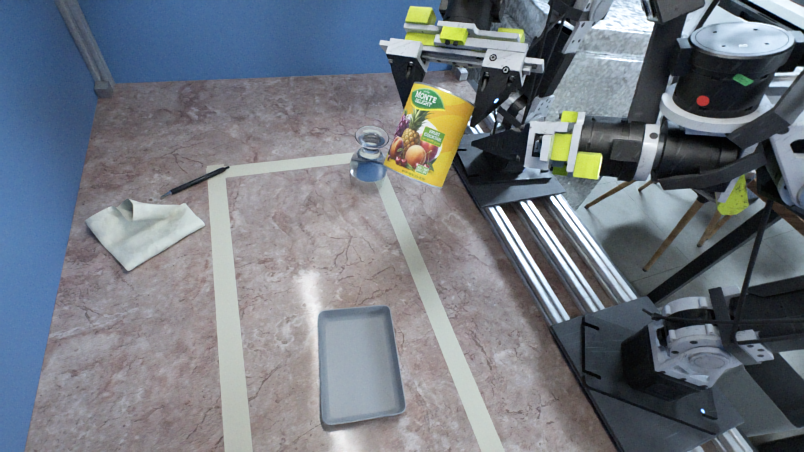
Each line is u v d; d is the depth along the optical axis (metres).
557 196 0.885
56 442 0.486
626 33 1.295
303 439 0.530
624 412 0.587
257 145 0.878
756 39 0.272
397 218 0.807
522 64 0.416
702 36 0.289
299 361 0.594
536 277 0.736
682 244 2.075
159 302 0.617
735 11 2.497
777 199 0.339
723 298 0.497
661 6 0.269
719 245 1.445
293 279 0.680
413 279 0.719
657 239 2.069
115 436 0.499
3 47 0.570
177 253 0.677
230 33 0.934
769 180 0.349
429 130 0.417
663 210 2.230
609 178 2.340
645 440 0.566
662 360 0.557
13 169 0.546
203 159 0.825
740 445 0.593
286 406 0.552
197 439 0.511
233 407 0.541
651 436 0.571
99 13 0.819
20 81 0.598
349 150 0.917
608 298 0.763
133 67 0.921
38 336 0.539
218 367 0.571
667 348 0.544
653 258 1.865
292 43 1.001
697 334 0.490
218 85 0.995
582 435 0.591
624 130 0.349
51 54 0.710
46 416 0.501
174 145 0.838
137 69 0.927
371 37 1.060
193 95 0.954
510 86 0.428
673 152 0.332
